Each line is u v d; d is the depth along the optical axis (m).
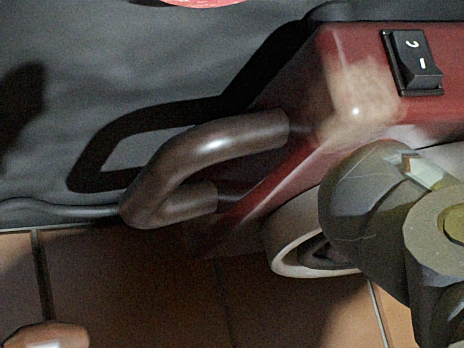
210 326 0.507
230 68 0.366
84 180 0.445
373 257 0.127
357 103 0.305
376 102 0.308
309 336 0.533
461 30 0.337
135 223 0.368
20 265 0.475
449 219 0.119
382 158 0.133
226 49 0.350
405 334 0.561
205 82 0.373
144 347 0.487
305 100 0.324
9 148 0.388
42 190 0.444
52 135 0.386
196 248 0.420
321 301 0.545
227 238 0.403
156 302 0.499
